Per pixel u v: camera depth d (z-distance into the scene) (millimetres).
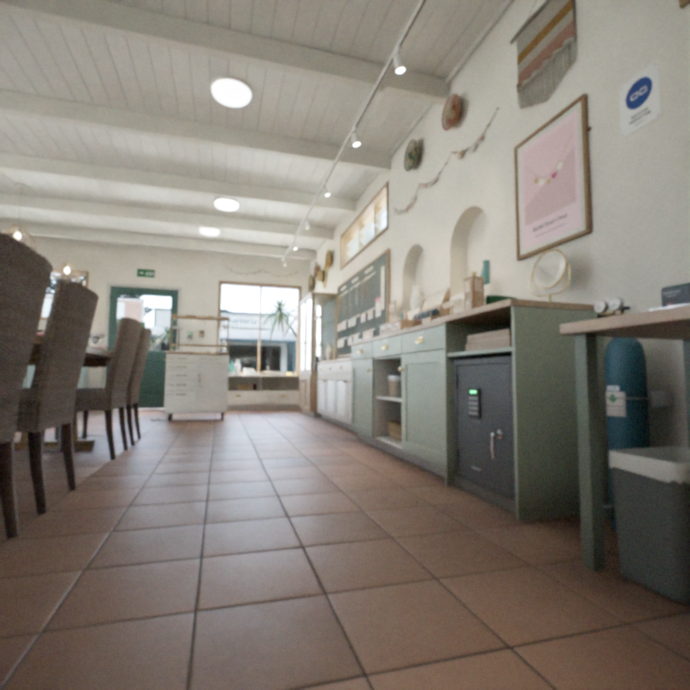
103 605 1083
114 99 3698
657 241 1727
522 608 1087
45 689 791
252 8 2774
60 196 5710
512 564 1345
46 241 7334
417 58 3193
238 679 822
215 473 2575
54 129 4157
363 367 3833
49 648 910
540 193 2358
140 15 2778
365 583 1211
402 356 3002
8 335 1376
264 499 2036
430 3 2724
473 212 3150
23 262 1383
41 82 3492
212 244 7470
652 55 1773
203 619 1024
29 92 3616
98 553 1399
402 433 2960
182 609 1068
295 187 5377
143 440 3874
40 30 2965
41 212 6277
